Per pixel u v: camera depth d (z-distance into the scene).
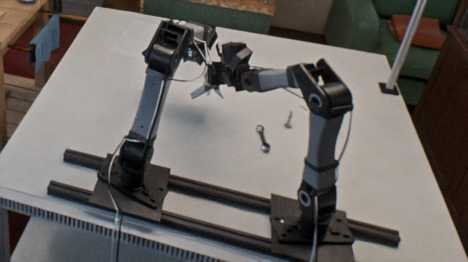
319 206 1.177
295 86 1.188
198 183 1.386
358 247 1.255
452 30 2.338
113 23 2.232
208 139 1.586
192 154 1.525
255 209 1.341
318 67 1.192
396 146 1.584
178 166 1.479
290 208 1.311
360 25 2.592
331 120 1.119
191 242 1.256
